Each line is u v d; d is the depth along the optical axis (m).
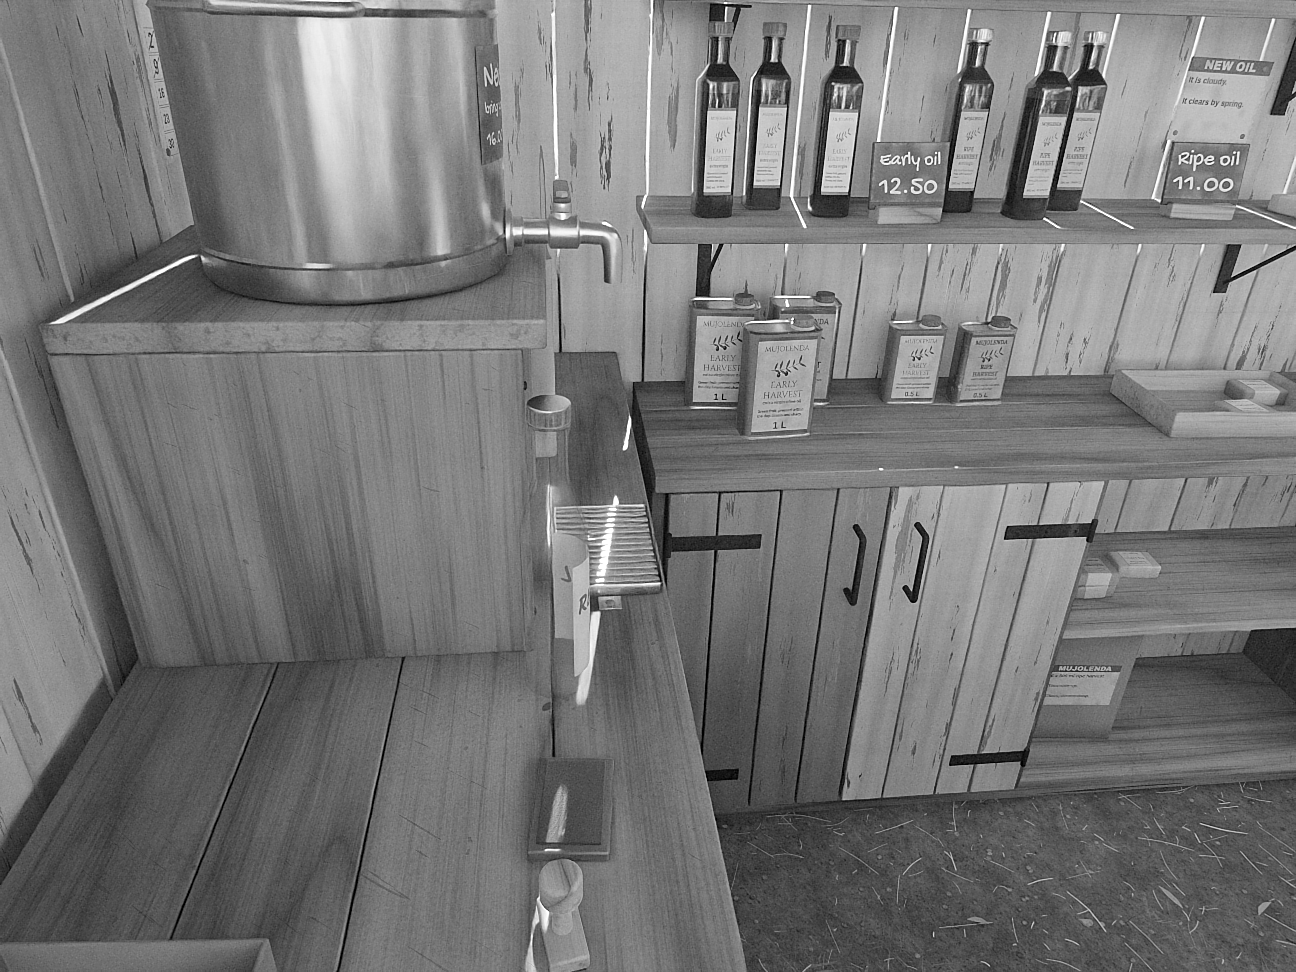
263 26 0.638
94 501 0.753
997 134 1.527
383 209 0.710
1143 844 1.761
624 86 1.430
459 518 0.797
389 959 0.593
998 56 1.469
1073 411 1.591
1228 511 1.956
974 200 1.544
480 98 0.742
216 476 0.754
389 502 0.783
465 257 0.773
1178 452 1.454
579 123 1.449
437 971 0.586
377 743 0.763
